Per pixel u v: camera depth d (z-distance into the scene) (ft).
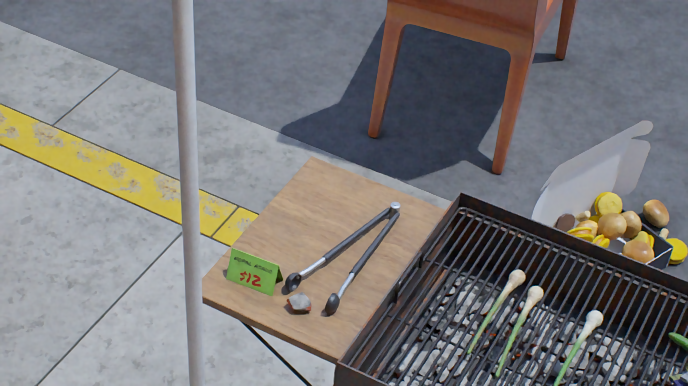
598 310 7.270
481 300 7.214
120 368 9.698
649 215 11.208
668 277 6.850
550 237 7.118
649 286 6.885
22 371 9.621
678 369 6.984
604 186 10.904
